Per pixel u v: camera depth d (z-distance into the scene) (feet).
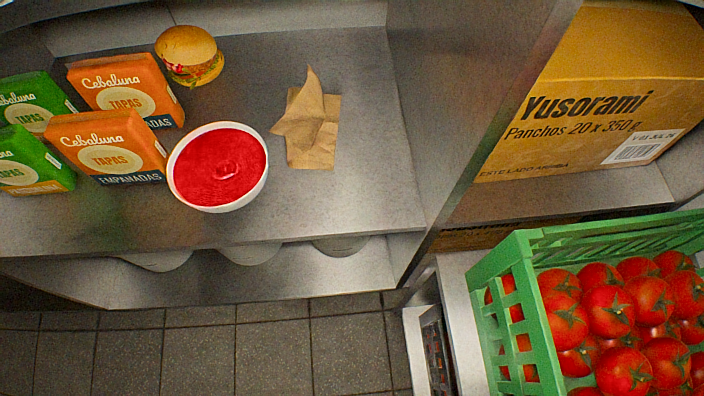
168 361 2.879
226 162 1.586
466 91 1.077
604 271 1.452
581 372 1.289
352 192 1.736
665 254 1.532
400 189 1.749
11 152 1.346
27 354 2.812
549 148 1.541
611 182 1.796
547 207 1.720
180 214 1.664
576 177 1.804
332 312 3.107
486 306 1.410
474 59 0.996
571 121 1.366
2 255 1.535
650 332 1.351
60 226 1.618
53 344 2.877
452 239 2.615
